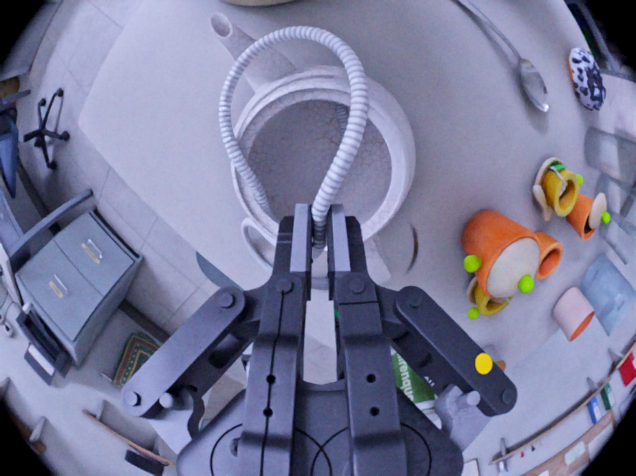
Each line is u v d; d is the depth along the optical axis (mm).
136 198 1005
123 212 1046
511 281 159
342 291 77
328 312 291
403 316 71
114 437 675
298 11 140
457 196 213
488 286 178
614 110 480
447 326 67
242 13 139
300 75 116
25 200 842
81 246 831
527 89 146
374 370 55
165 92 172
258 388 52
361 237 99
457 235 233
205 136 195
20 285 437
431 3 124
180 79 167
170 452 890
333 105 174
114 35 572
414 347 81
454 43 142
